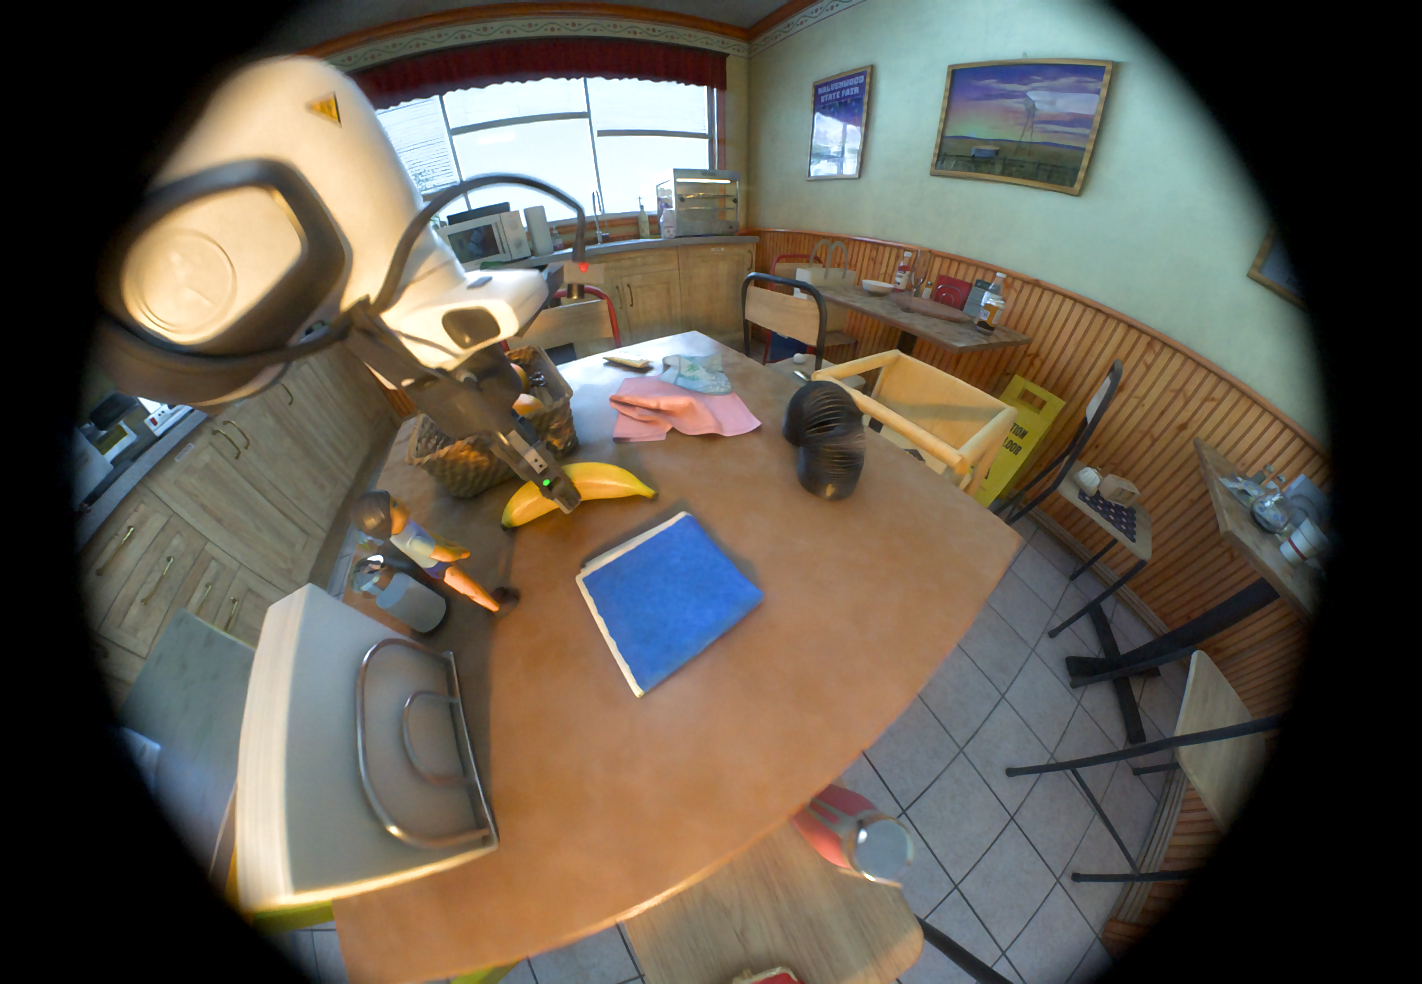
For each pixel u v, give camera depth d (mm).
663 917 212
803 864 251
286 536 763
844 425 338
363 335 104
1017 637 787
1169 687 492
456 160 1167
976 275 1014
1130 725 463
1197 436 455
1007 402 967
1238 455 334
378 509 123
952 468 412
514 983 243
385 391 1715
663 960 174
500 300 131
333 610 113
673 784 149
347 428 1284
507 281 146
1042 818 410
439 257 125
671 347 633
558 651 207
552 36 841
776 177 1706
